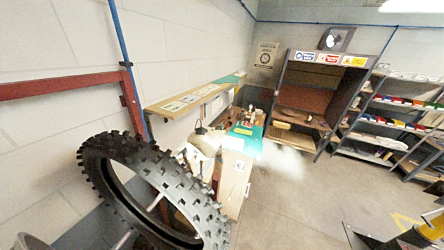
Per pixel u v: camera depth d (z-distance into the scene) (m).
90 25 0.483
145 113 0.799
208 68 1.379
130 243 0.963
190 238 0.636
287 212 1.749
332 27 2.097
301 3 2.316
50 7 0.394
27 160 0.427
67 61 0.453
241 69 2.630
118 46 0.581
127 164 0.343
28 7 0.362
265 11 2.551
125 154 0.348
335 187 2.154
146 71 0.736
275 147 2.921
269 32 2.670
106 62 0.556
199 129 0.880
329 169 2.489
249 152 1.460
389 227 1.699
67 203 0.554
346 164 2.649
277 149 2.867
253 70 3.102
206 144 0.861
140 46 0.670
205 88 1.223
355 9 2.112
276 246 1.432
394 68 2.228
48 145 0.462
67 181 0.536
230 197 1.004
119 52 0.591
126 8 0.573
